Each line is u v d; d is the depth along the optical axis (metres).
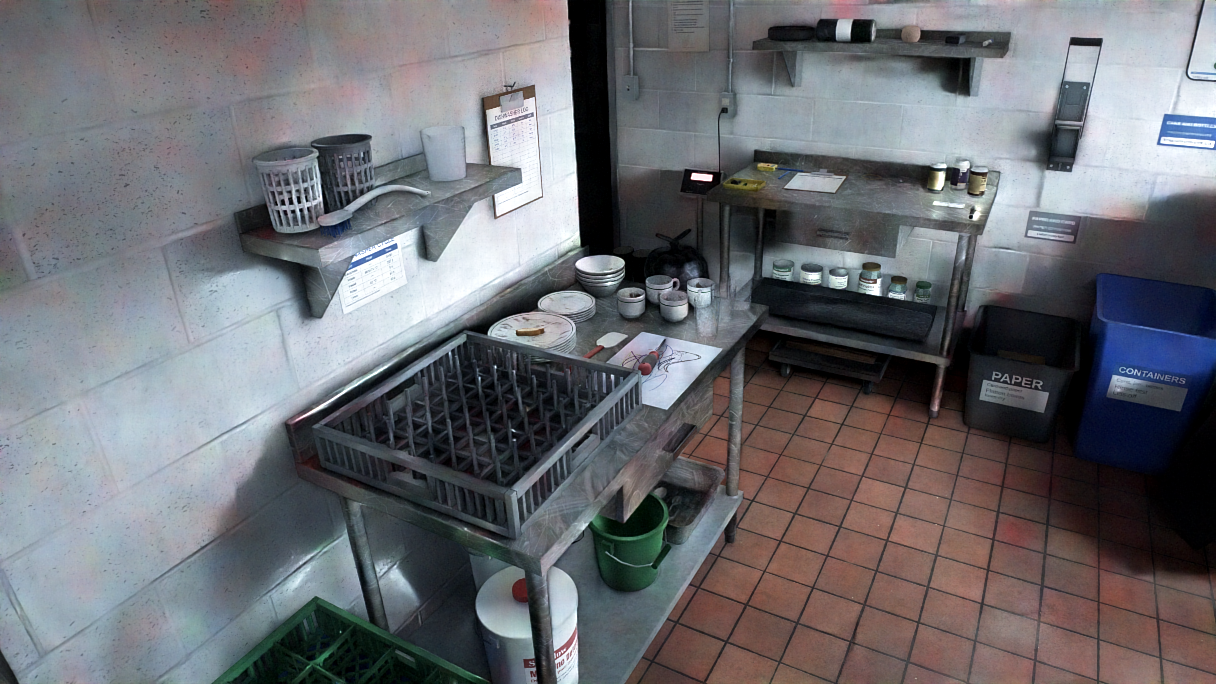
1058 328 3.258
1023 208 3.246
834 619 2.269
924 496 2.768
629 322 2.171
